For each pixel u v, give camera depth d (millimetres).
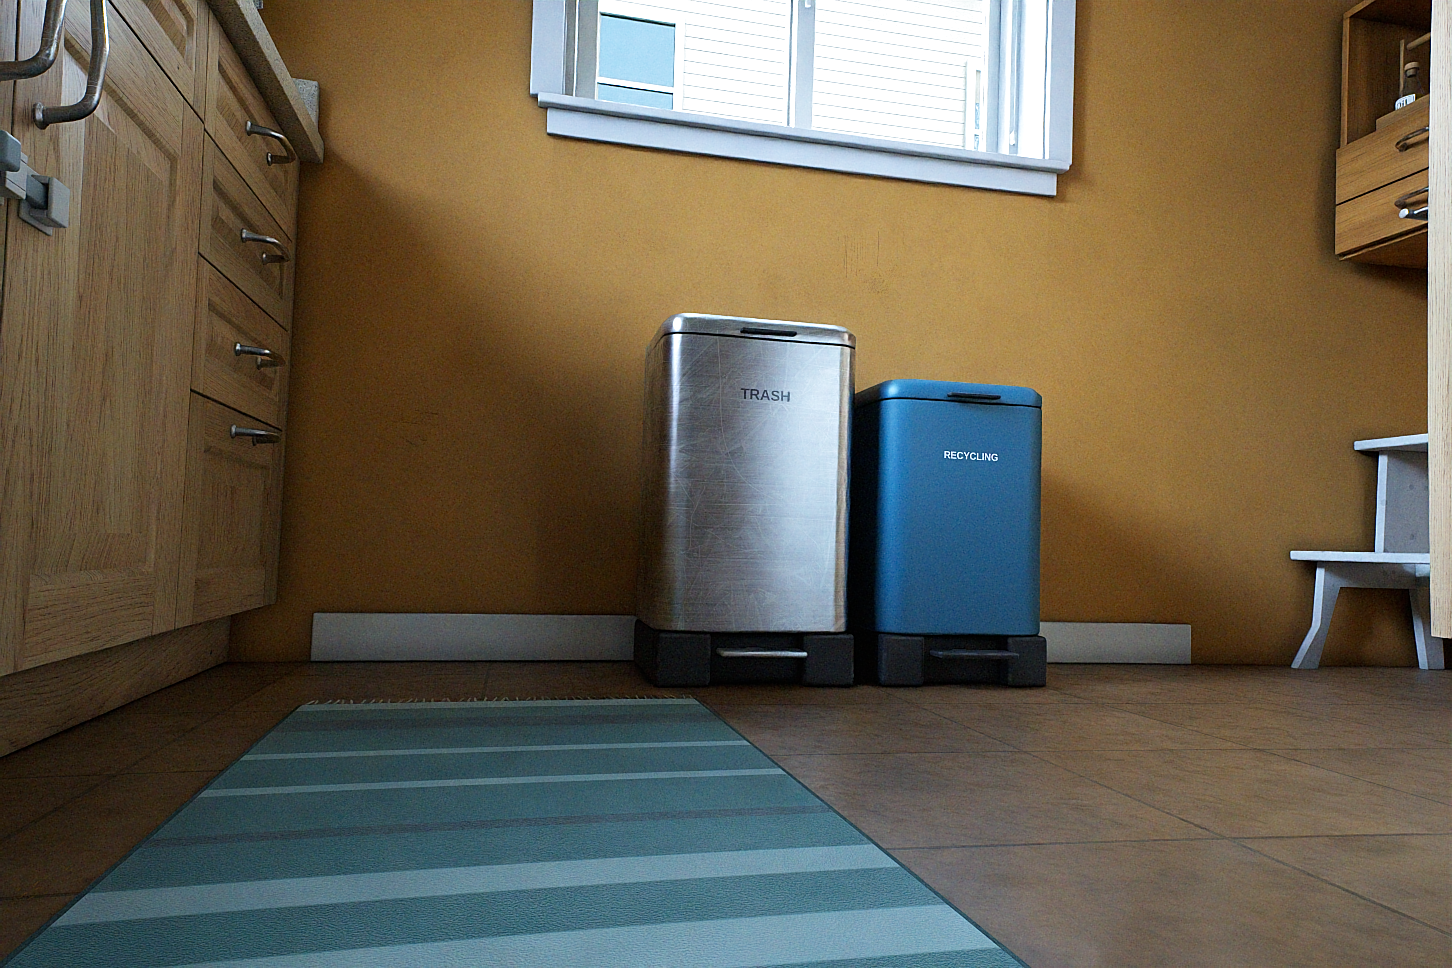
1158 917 592
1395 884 676
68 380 855
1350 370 2133
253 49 1284
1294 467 2089
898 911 570
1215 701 1494
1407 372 2167
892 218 1905
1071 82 1993
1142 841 746
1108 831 769
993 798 856
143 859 630
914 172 1907
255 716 1135
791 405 1497
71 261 856
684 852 664
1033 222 1976
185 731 1045
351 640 1626
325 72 1675
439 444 1685
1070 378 1977
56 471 843
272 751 937
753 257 1834
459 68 1727
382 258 1680
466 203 1717
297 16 1669
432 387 1688
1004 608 1563
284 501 1624
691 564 1448
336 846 660
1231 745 1146
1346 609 2100
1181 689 1614
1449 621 1527
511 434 1715
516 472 1713
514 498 1710
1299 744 1171
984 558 1559
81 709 1068
